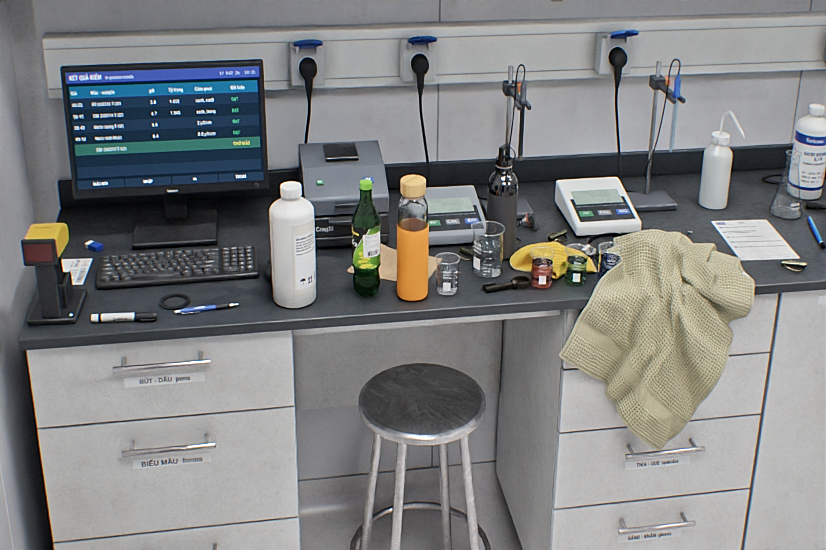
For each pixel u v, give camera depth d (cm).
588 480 260.8
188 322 225.7
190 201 279.5
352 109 280.7
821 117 283.3
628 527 268.3
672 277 244.3
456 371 268.1
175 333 223.8
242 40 263.6
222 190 258.4
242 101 252.6
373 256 232.3
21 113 261.4
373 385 262.0
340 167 257.9
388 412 252.6
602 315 240.1
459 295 238.4
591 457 258.4
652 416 247.8
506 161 246.0
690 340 243.0
